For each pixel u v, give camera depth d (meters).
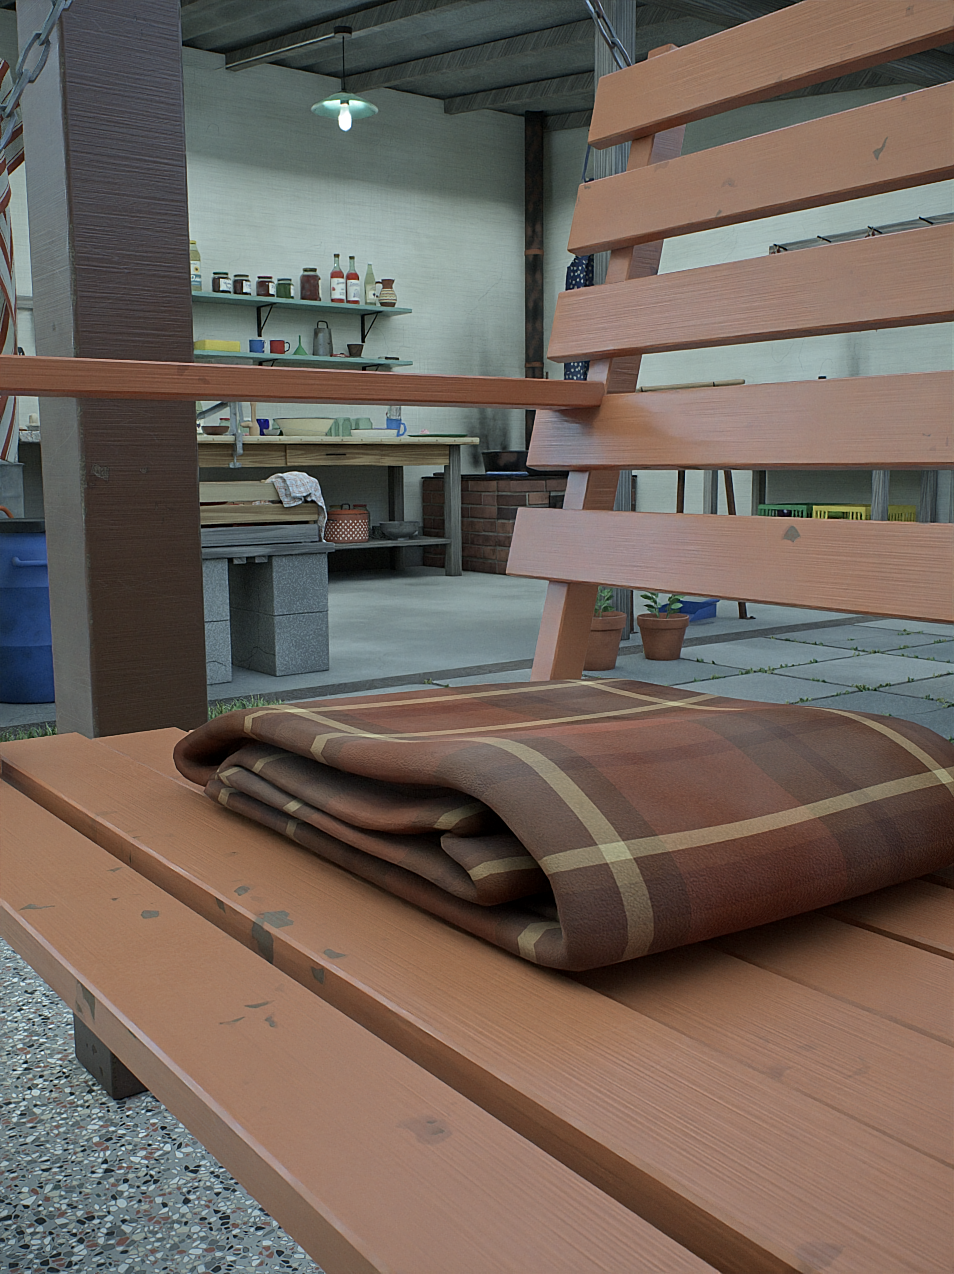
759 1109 0.339
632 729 0.526
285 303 6.744
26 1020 1.425
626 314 0.965
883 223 6.013
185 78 6.488
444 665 3.911
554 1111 0.341
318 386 0.821
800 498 6.561
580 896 0.412
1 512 4.305
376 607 5.510
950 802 0.535
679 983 0.436
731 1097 0.346
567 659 1.002
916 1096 0.357
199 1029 0.403
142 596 1.199
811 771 0.522
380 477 7.473
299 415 7.100
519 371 8.025
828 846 0.480
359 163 7.160
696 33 5.603
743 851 0.456
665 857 0.436
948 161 0.754
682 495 5.183
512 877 0.444
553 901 0.458
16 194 6.043
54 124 1.125
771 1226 0.287
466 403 0.897
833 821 0.493
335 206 7.096
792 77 0.867
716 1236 0.294
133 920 0.500
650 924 0.422
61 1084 1.277
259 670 3.801
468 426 7.824
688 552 0.874
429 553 7.654
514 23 5.574
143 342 1.173
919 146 0.773
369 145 7.187
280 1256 0.996
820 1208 0.294
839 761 0.535
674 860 0.437
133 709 1.206
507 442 8.025
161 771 0.744
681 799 0.471
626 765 0.481
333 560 7.338
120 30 1.129
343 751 0.526
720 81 0.923
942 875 0.559
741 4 4.450
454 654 4.135
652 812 0.455
